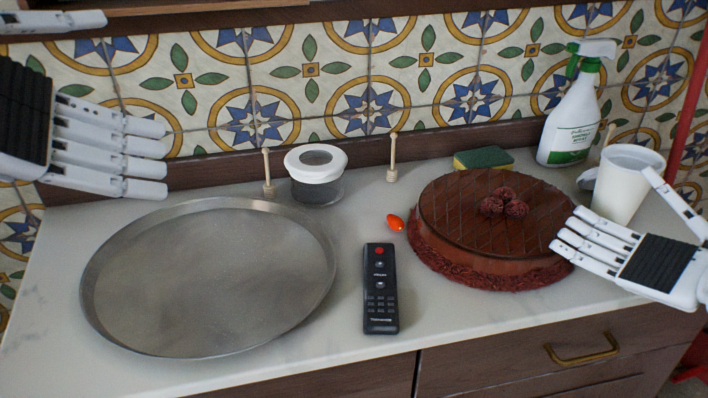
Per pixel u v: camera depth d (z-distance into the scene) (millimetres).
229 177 974
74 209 923
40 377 644
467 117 1048
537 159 1047
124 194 388
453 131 1031
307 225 874
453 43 938
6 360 664
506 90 1029
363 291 750
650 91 1120
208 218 898
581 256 673
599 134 1164
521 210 796
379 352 688
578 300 751
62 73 811
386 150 1021
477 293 762
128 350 651
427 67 956
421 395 817
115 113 404
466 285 775
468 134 1045
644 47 1044
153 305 736
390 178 992
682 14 1016
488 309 737
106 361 664
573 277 789
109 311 727
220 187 980
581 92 950
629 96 1115
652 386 1009
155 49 821
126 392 628
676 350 934
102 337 694
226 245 841
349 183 992
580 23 974
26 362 662
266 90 909
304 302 742
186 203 906
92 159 373
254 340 687
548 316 732
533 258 742
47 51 786
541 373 866
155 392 630
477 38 943
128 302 740
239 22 814
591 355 794
